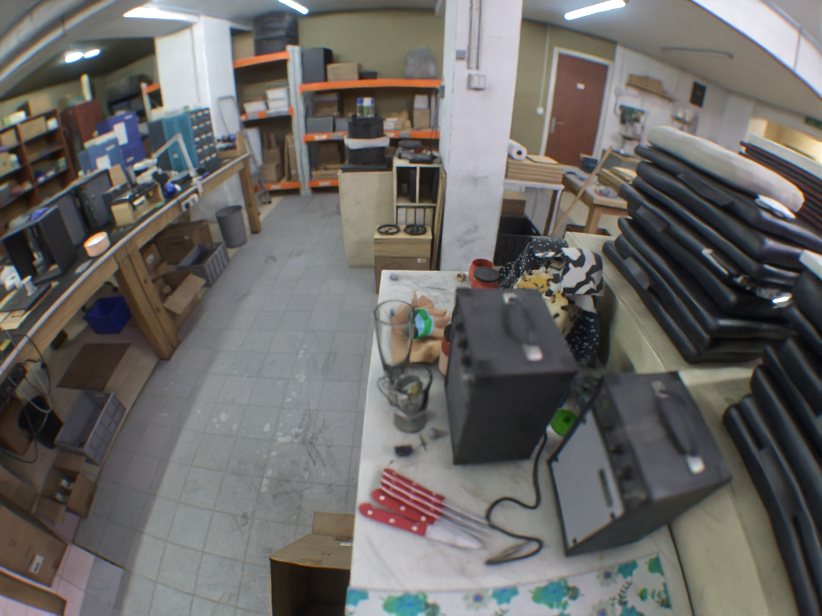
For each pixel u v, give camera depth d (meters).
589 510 0.425
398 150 2.101
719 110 3.335
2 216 1.854
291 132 4.006
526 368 0.445
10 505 0.650
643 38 2.443
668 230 0.628
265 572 1.016
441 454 0.643
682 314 0.606
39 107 1.808
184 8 1.705
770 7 0.741
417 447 0.654
